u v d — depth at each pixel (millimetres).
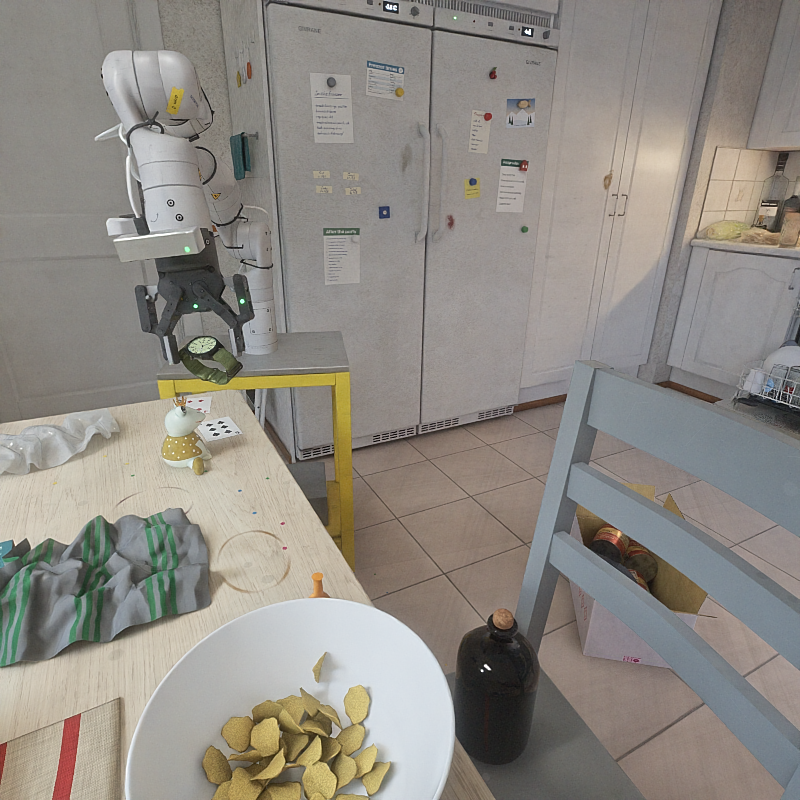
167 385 1230
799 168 2911
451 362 2431
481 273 2332
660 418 582
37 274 2177
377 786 365
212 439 908
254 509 716
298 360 1324
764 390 2321
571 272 2653
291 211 1858
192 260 626
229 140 2104
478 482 2191
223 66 2156
